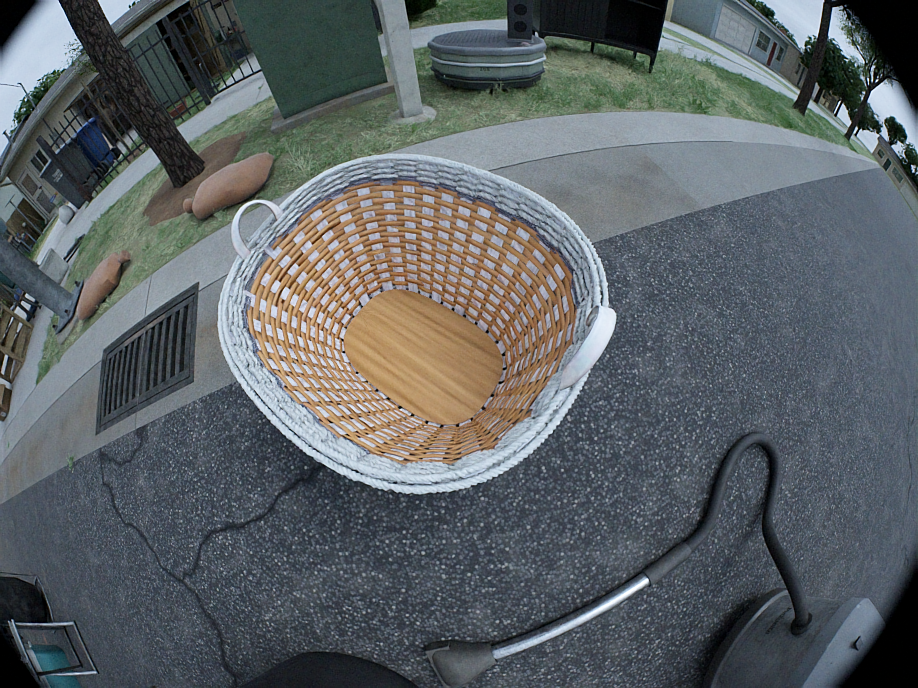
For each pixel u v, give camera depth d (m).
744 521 0.415
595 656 0.361
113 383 0.767
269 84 1.079
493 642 0.411
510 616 0.434
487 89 1.180
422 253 0.653
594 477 0.532
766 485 0.433
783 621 0.163
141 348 0.812
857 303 0.546
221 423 0.655
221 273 0.875
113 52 0.417
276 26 0.821
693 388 0.572
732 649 0.221
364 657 0.408
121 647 0.300
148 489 0.584
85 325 0.939
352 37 1.030
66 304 0.940
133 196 1.465
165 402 0.698
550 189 0.877
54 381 0.821
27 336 1.122
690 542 0.411
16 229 2.585
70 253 1.478
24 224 2.856
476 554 0.498
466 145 0.996
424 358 0.663
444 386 0.633
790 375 0.527
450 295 0.685
